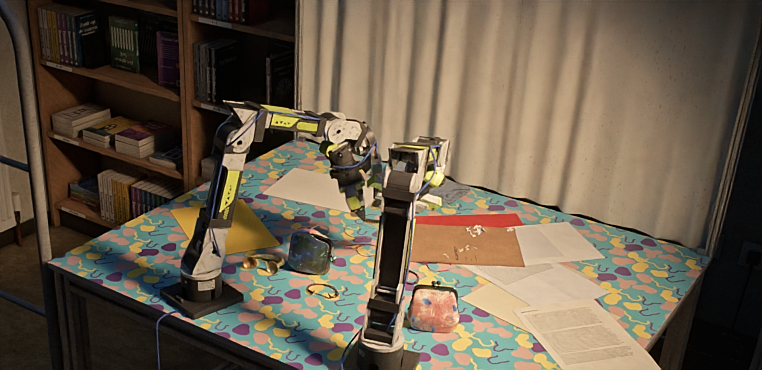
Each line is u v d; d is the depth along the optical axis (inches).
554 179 108.62
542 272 96.27
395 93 116.24
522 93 106.17
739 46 91.64
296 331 86.32
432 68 112.15
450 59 109.93
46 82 167.45
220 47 143.02
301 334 85.91
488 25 105.68
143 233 102.29
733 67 92.61
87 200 175.95
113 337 147.48
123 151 162.27
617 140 102.22
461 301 91.31
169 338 147.50
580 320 88.53
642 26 96.39
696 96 95.88
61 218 178.92
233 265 96.60
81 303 98.76
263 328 86.65
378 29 114.22
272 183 113.94
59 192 177.35
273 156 121.04
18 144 168.57
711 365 113.64
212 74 144.41
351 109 120.67
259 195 110.99
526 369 81.82
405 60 114.04
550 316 89.01
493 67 107.49
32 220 175.84
